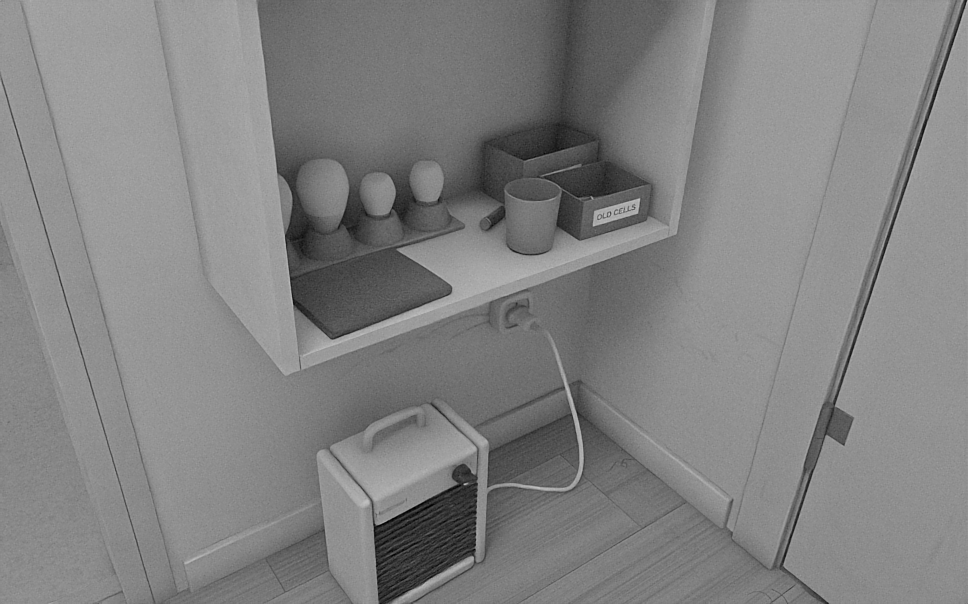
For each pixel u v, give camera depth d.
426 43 0.925
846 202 0.872
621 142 1.013
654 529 1.196
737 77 0.957
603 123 1.030
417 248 0.928
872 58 0.803
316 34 0.845
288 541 1.152
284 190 0.825
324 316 0.786
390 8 0.880
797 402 1.007
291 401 1.055
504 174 1.009
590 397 1.374
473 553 1.128
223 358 0.965
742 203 1.005
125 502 0.973
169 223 0.851
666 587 1.109
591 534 1.186
